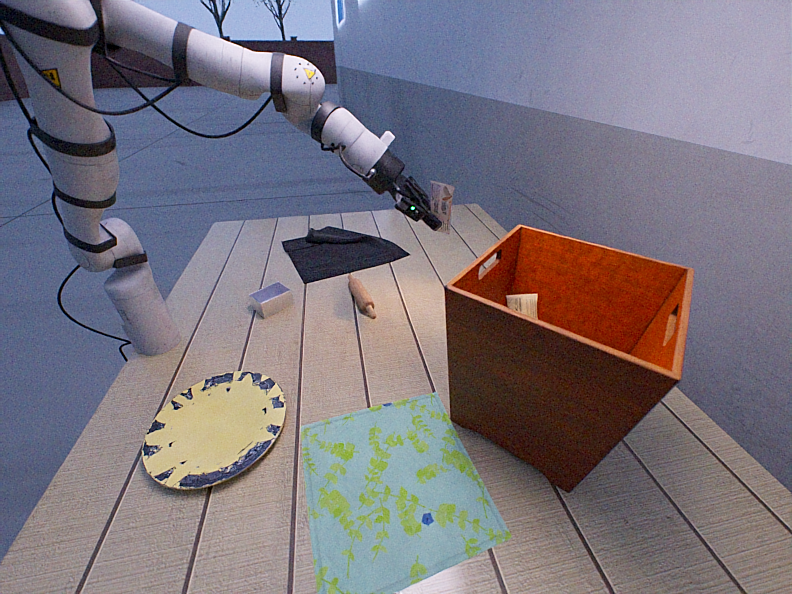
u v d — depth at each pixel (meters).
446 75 2.473
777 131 0.729
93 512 0.552
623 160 1.112
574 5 1.232
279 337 0.898
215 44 0.494
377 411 0.708
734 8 0.775
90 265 0.681
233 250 1.308
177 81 0.519
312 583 0.476
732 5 0.778
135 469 0.610
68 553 0.506
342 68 10.229
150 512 0.552
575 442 0.498
